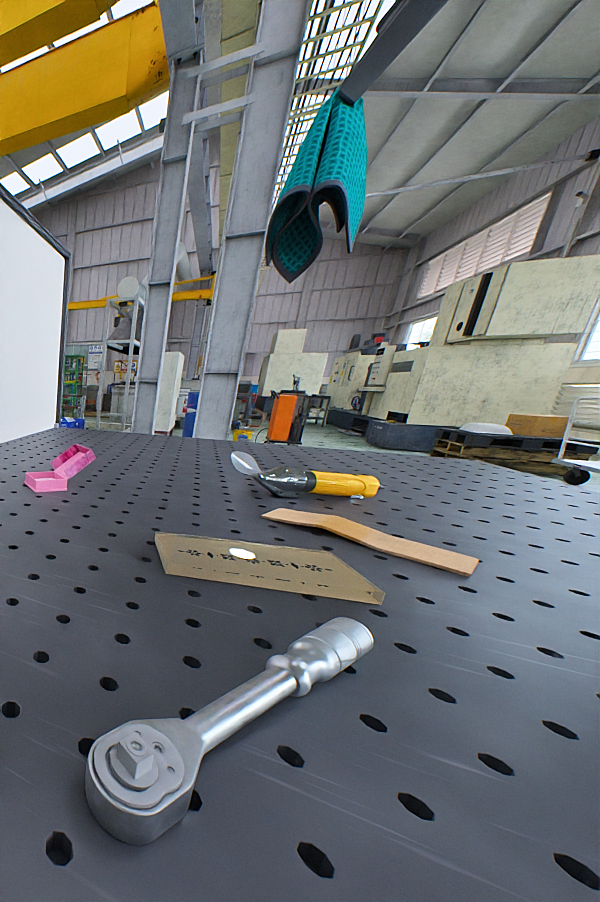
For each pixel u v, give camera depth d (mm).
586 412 6225
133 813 154
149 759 166
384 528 524
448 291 5934
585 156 6806
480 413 5460
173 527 514
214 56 8060
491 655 278
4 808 173
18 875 149
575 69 6453
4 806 173
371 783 186
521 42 6308
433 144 8962
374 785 185
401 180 10538
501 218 9292
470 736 213
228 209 3654
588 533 519
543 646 288
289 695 238
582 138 7359
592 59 6229
